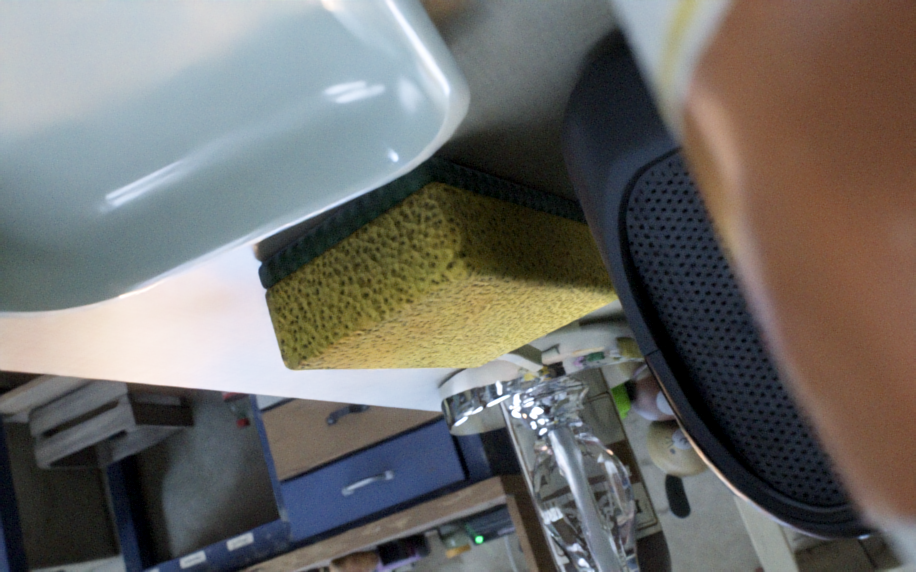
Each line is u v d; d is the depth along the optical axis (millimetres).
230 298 253
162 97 144
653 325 182
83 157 153
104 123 146
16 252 165
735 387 175
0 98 132
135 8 123
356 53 148
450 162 211
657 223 174
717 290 172
